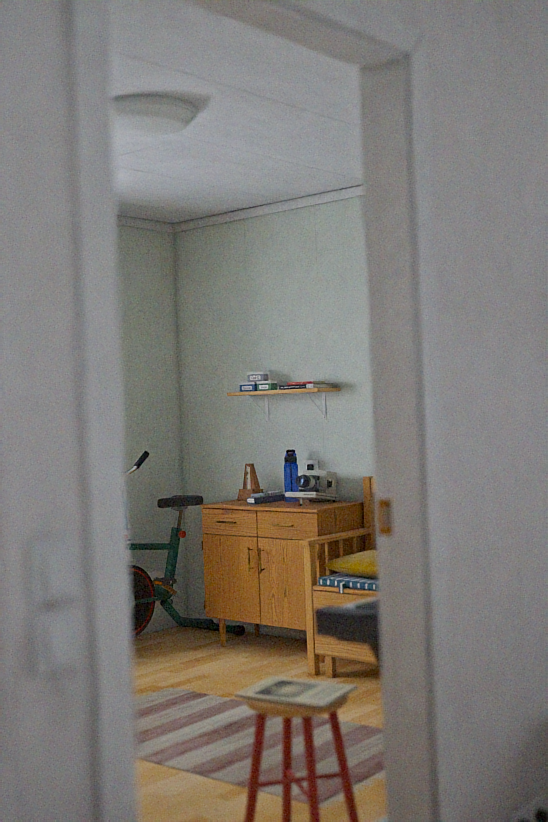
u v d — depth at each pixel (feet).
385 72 7.409
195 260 20.959
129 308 20.354
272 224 19.623
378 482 7.580
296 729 13.900
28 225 4.823
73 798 4.917
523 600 8.441
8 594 4.680
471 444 7.873
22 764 4.704
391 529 7.512
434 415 7.402
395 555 7.451
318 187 18.347
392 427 7.442
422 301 7.326
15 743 4.679
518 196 8.590
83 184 5.025
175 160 15.969
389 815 7.581
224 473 20.575
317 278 18.958
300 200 19.118
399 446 7.407
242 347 20.188
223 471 20.592
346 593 16.304
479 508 7.937
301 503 17.932
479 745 7.836
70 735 4.916
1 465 4.690
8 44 4.764
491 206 8.230
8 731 4.707
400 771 7.510
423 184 7.386
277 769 12.375
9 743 4.705
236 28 10.509
